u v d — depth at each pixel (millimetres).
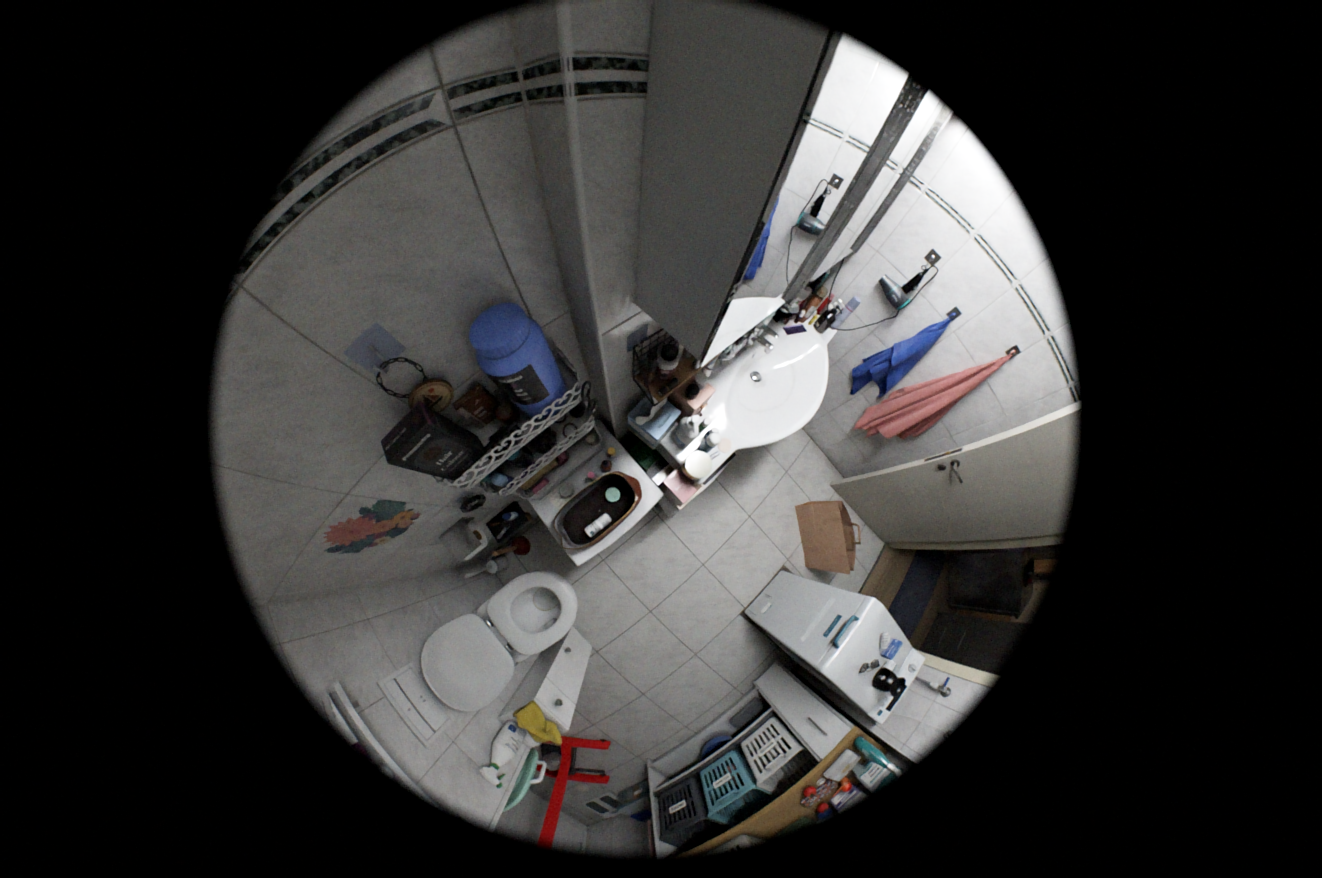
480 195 178
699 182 169
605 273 303
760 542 1513
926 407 807
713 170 151
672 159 166
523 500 1053
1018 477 408
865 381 1108
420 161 108
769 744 629
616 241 268
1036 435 300
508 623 893
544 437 621
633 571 1422
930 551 1452
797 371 1082
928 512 979
